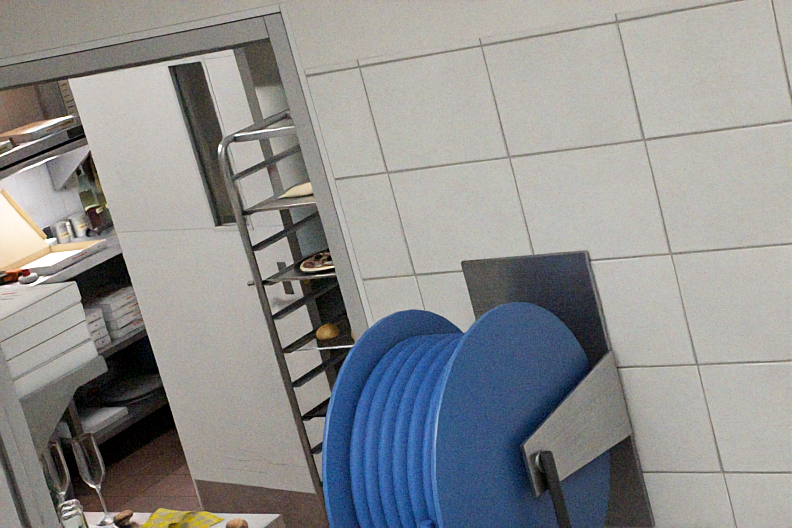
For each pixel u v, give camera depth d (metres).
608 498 2.409
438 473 2.106
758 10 2.142
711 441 2.383
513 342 2.253
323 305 5.954
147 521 4.221
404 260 2.563
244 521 4.003
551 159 2.370
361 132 2.527
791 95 2.157
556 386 2.325
